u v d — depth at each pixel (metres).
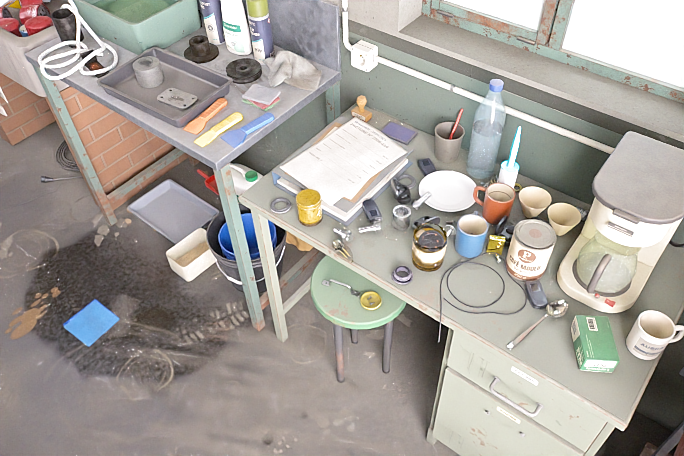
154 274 2.439
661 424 1.949
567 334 1.320
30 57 1.993
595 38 1.446
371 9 1.661
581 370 1.260
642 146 1.262
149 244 2.550
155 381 2.112
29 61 2.017
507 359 1.298
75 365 2.164
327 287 1.766
